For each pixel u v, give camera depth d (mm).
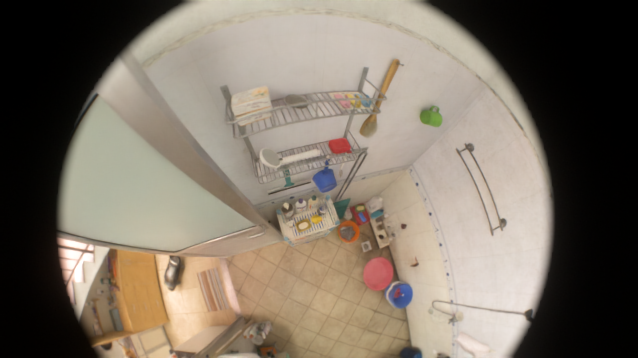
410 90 359
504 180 342
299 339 1621
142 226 407
